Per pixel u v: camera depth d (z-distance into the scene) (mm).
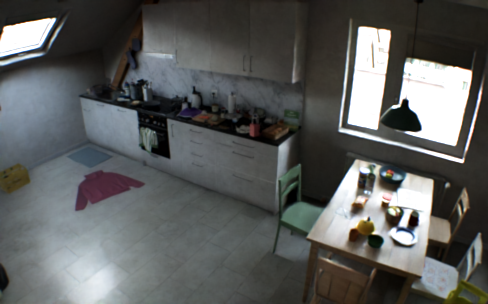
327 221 2368
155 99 4673
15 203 3672
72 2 3271
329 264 1817
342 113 3467
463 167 2830
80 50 4786
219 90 4158
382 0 2719
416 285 2079
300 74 3333
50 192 3962
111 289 2598
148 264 2915
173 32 3788
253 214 3674
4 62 3622
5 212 3476
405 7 2625
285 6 2931
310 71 3412
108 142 5014
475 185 2807
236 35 3342
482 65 2480
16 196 3821
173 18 3708
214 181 3969
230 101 3946
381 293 2566
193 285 2706
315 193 3943
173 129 4035
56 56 4452
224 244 3209
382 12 2766
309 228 2745
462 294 2424
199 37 3609
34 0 2588
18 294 2384
